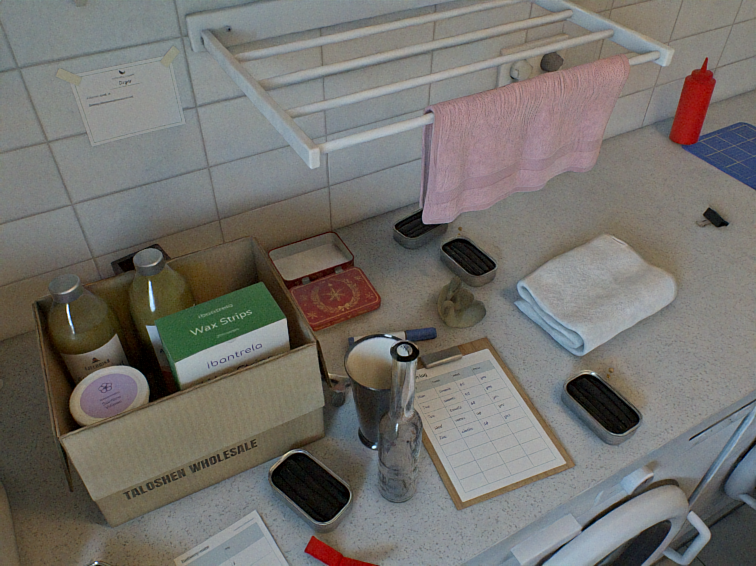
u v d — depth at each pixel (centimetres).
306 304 100.6
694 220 120.0
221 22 82.9
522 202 124.2
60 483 79.6
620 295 97.3
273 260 110.4
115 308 82.3
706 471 123.6
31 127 80.5
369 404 75.3
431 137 70.9
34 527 75.3
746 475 131.4
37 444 83.7
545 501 77.9
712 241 115.4
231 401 69.6
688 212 121.9
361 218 119.1
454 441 83.7
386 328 99.3
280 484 77.0
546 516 77.3
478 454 82.2
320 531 74.4
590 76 73.9
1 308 93.7
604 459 82.3
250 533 74.7
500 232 117.2
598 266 102.7
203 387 67.0
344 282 104.2
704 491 135.1
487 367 92.9
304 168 105.5
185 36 83.1
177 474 74.5
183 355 66.5
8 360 94.3
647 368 93.5
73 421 72.7
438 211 74.6
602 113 78.1
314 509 74.9
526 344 96.9
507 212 121.7
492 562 87.1
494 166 74.2
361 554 73.1
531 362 94.2
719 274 108.8
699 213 121.6
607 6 117.3
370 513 76.7
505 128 71.6
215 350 67.7
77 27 76.2
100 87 81.6
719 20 136.2
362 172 112.3
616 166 133.8
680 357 95.0
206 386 67.1
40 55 76.0
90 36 77.5
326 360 94.4
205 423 69.4
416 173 119.1
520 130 73.7
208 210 101.2
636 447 83.6
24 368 93.2
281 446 81.0
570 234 116.8
